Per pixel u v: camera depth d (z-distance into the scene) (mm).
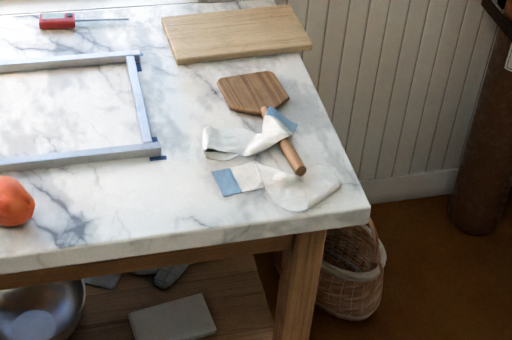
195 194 1555
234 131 1700
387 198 2837
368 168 2730
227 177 1594
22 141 1627
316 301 2472
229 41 1921
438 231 2766
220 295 2188
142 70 1838
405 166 2770
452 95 2626
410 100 2592
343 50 2404
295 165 1593
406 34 2427
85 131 1666
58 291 2111
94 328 2076
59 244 1434
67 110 1711
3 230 1448
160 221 1495
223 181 1585
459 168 2713
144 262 1601
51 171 1570
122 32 1945
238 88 1797
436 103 2629
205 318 2096
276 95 1785
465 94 2638
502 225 2813
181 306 2119
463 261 2672
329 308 2444
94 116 1704
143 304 2145
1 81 1766
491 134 2510
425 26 2427
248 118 1741
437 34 2457
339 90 2492
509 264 2679
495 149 2531
